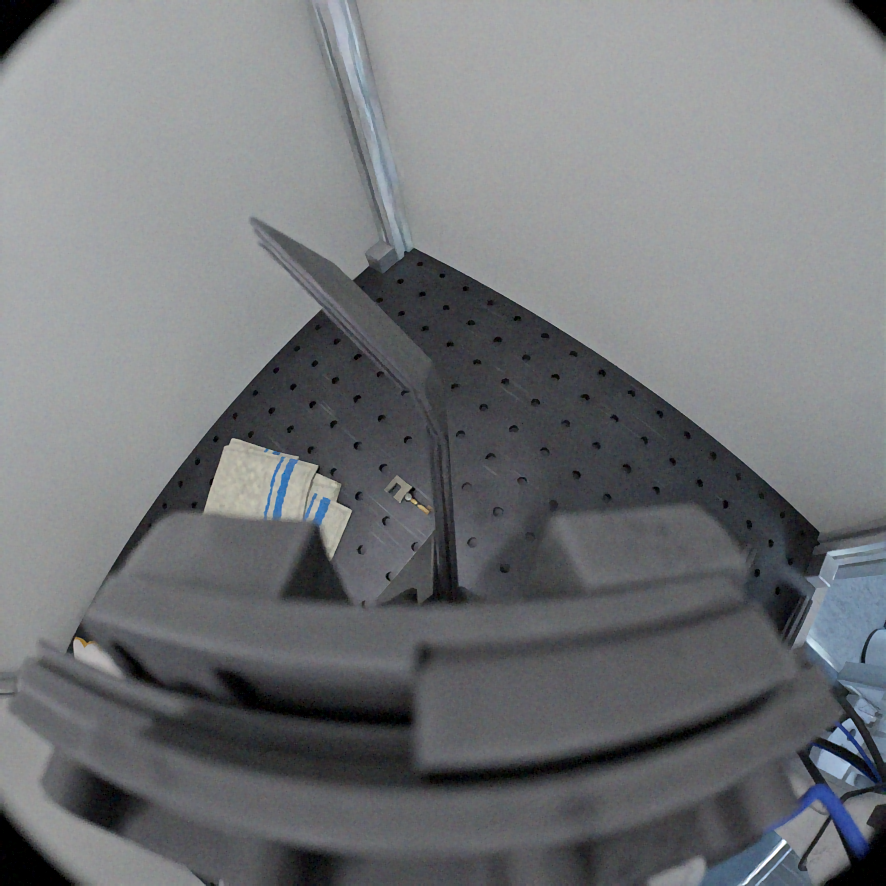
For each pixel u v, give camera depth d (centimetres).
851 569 54.1
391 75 32.3
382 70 32.1
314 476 50.2
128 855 20.7
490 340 56.1
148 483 49.4
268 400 56.2
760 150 17.1
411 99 34.5
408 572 17.9
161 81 19.0
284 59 26.8
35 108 10.3
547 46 20.8
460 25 22.5
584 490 47.5
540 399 52.2
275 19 21.8
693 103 17.9
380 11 23.8
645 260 34.7
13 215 15.0
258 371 58.0
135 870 18.7
